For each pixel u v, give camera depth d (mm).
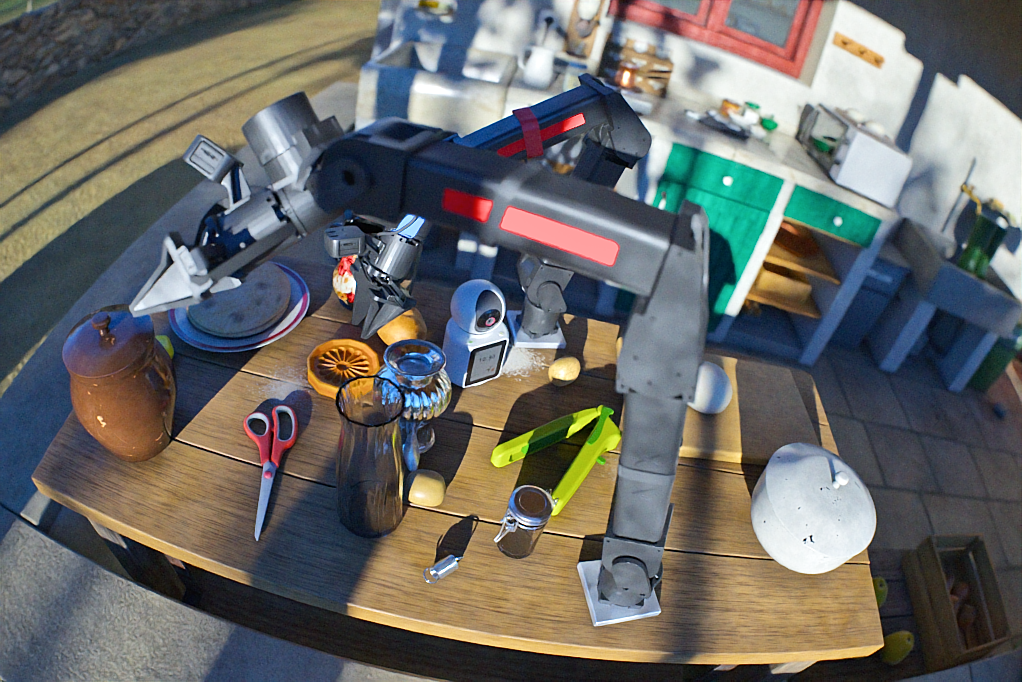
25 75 3436
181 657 581
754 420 892
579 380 918
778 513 645
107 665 525
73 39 3972
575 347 978
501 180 368
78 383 518
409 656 1068
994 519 1896
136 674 535
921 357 2566
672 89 2269
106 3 4215
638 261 363
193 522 590
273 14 6926
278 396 769
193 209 1374
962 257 2385
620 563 537
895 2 1748
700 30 2223
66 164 2694
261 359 814
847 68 2049
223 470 657
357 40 5723
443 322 960
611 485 770
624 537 543
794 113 2261
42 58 3586
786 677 760
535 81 1828
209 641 615
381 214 406
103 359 517
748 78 2196
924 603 1011
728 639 609
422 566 627
